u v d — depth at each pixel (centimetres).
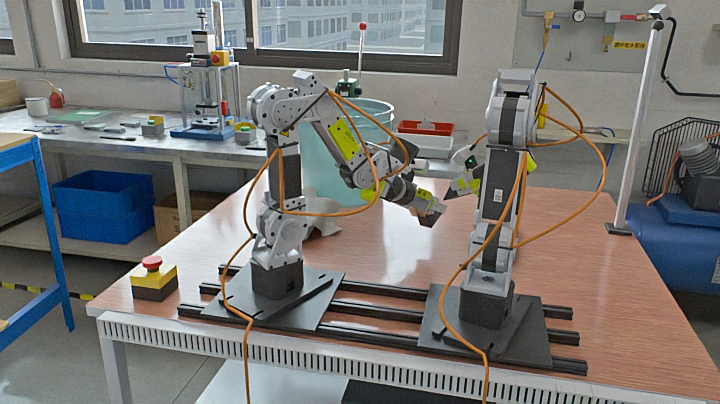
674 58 235.9
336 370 95.7
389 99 268.2
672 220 214.4
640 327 104.3
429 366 92.4
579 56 243.1
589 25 238.0
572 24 239.3
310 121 97.7
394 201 120.8
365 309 105.2
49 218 207.6
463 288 97.1
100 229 267.2
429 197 121.5
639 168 254.5
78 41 302.0
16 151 188.7
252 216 153.2
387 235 142.8
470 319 97.9
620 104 246.8
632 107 246.2
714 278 213.5
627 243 141.1
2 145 182.6
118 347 112.8
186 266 124.1
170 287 111.8
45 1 289.0
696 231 214.8
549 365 88.8
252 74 278.7
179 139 234.5
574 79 247.3
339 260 128.6
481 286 95.8
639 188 257.6
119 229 264.8
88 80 299.7
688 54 234.3
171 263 125.3
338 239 139.8
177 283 114.4
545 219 155.6
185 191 231.1
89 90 301.6
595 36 239.0
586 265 128.7
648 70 132.8
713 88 236.7
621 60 240.0
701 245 212.7
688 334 102.4
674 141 225.8
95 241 271.1
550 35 242.7
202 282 113.3
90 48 301.9
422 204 122.7
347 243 137.6
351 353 95.3
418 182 185.0
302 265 107.3
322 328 98.5
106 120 267.0
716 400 85.3
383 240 139.8
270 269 102.4
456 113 263.7
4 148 183.2
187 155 220.4
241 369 169.9
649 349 97.7
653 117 245.7
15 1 292.7
